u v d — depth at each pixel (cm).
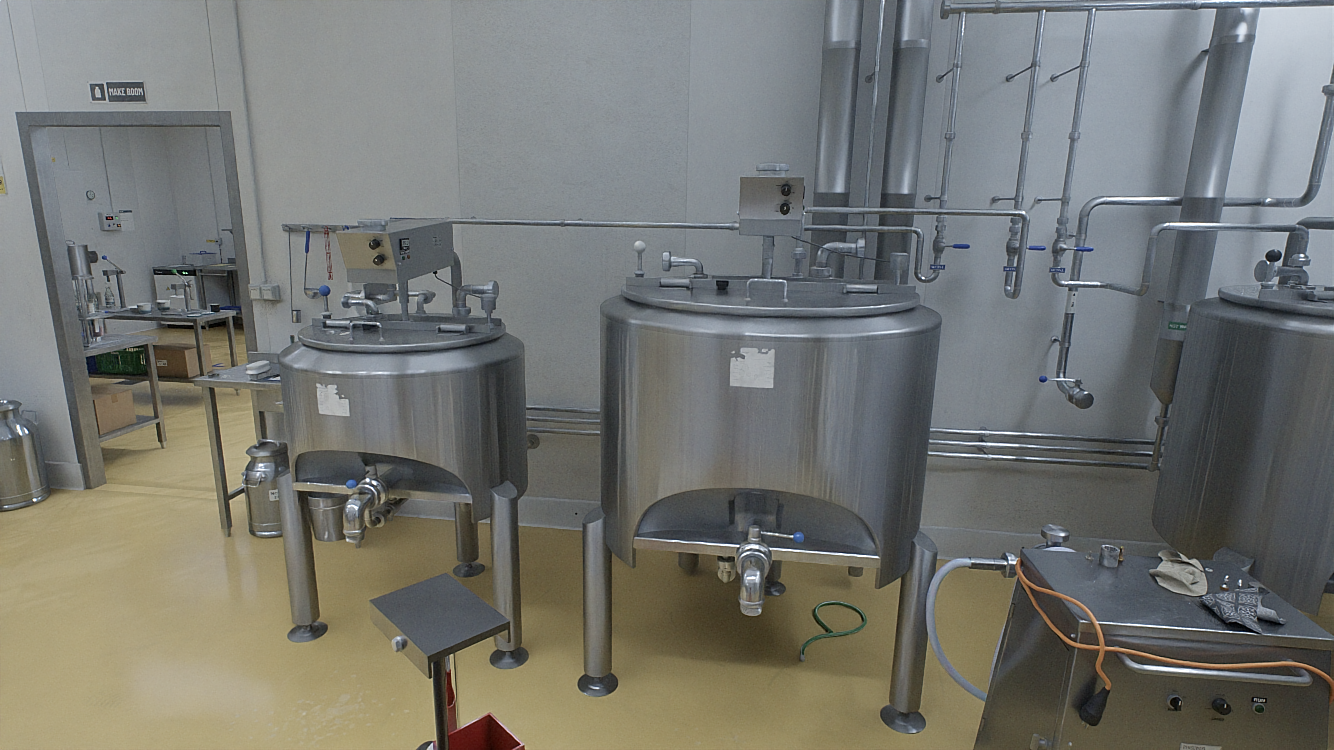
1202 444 252.1
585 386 399.4
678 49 353.1
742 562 223.1
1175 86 325.8
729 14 346.2
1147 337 351.3
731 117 356.6
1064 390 338.4
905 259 257.9
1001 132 340.4
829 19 318.6
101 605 332.7
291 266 409.1
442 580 93.0
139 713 263.5
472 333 280.7
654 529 250.0
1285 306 229.3
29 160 417.9
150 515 427.5
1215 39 301.9
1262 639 169.6
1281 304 230.6
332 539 397.8
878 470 224.2
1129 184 337.5
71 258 666.4
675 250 375.3
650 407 228.6
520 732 256.9
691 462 223.1
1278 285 284.3
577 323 391.9
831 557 236.4
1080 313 353.3
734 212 366.6
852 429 216.4
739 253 370.9
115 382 732.2
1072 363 359.1
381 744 250.2
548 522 419.6
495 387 274.1
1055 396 363.9
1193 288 319.6
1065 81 331.8
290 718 262.1
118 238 975.1
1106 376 358.1
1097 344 355.4
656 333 221.7
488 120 374.4
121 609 329.7
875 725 263.0
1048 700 185.7
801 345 207.5
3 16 400.6
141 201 1008.0
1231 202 319.7
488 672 289.4
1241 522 238.0
